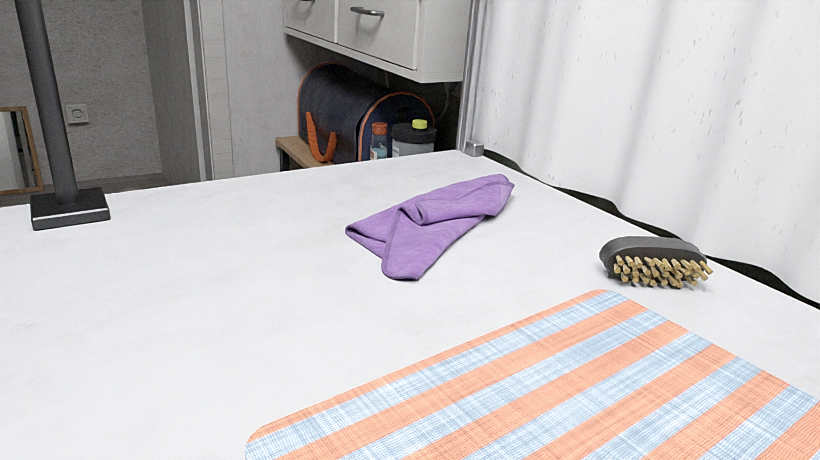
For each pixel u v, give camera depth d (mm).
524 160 704
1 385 310
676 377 349
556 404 320
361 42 1247
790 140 458
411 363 349
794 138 456
